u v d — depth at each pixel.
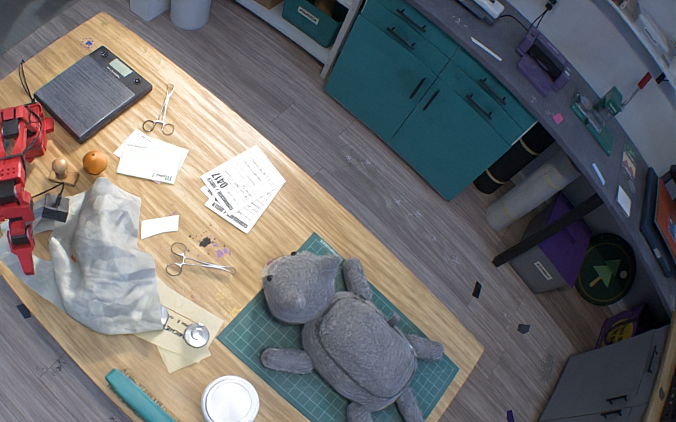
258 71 2.253
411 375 0.855
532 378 1.905
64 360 1.720
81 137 0.999
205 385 0.890
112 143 1.031
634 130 1.379
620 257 1.803
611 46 1.233
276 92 2.222
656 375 1.079
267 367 0.894
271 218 1.016
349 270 0.960
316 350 0.868
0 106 1.033
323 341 0.857
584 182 1.836
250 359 0.913
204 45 2.273
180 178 1.022
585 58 1.403
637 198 1.300
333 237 1.019
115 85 1.045
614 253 1.824
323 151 2.143
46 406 1.653
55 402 1.663
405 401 0.874
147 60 1.117
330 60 2.152
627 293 1.919
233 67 2.244
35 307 0.897
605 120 1.405
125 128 1.047
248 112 2.164
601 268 1.916
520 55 1.409
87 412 1.668
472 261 2.061
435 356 0.922
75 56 1.101
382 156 2.178
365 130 2.215
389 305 0.981
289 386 0.904
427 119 1.815
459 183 1.919
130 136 1.038
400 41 1.627
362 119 2.121
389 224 2.064
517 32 1.462
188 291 0.946
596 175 1.280
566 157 1.521
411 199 2.122
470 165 1.797
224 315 0.939
